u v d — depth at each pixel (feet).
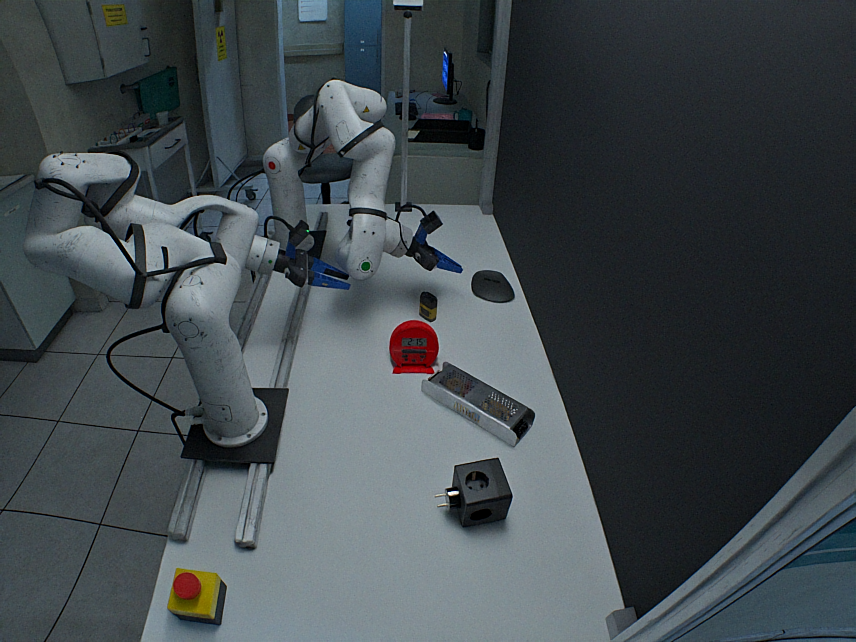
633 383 2.160
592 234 2.653
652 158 1.917
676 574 1.605
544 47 3.271
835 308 0.953
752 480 1.248
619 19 2.030
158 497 4.844
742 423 1.336
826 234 0.974
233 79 11.100
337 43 15.843
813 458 0.887
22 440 5.164
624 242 2.252
